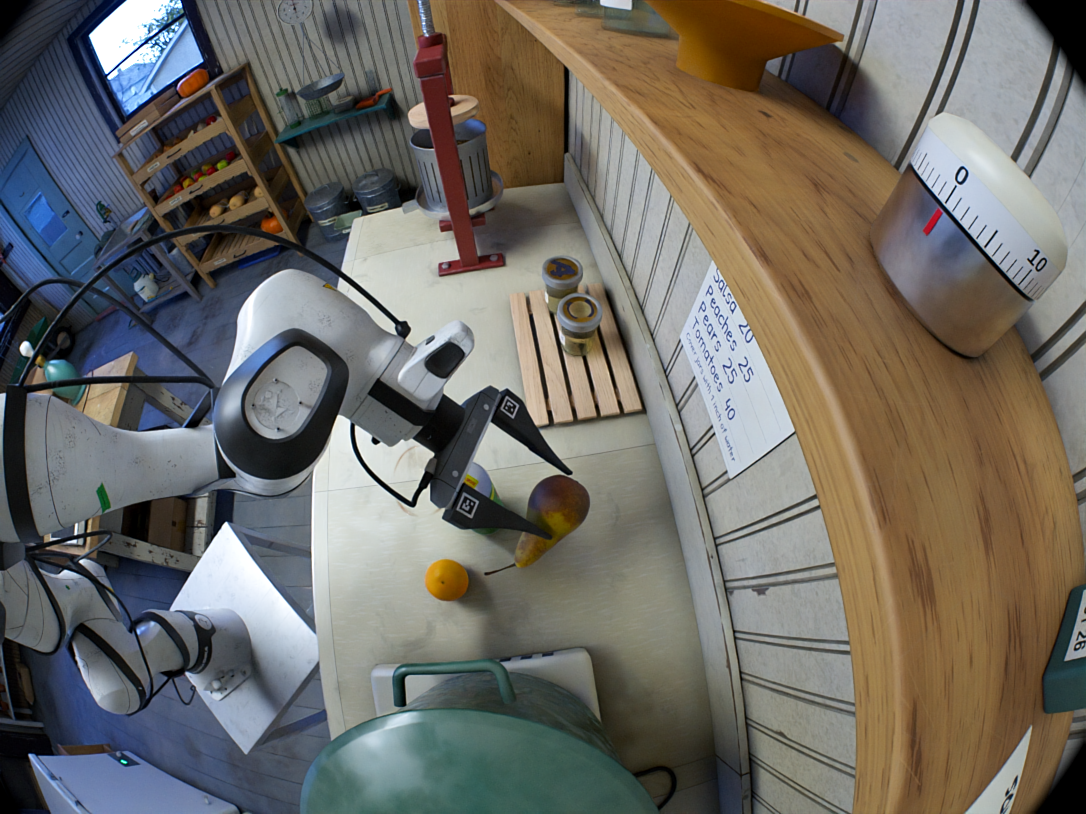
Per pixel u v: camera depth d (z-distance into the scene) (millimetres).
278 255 2328
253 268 2301
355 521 620
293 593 1377
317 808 182
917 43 63
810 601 278
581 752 216
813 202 102
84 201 1397
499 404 407
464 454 361
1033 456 55
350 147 2068
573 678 441
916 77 80
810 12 120
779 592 332
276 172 2010
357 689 495
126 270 2173
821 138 132
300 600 1365
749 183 105
